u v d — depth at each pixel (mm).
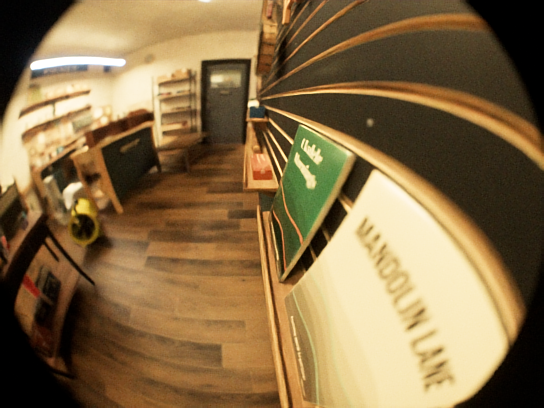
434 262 67
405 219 101
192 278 989
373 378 64
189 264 1081
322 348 148
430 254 72
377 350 81
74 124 1242
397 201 111
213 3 991
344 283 156
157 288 854
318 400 98
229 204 1759
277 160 699
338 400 75
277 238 393
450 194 63
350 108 174
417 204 94
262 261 369
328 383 106
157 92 2631
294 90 406
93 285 638
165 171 2359
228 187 2057
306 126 339
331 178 208
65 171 1291
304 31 263
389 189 121
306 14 223
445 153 64
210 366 521
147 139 1925
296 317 235
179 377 408
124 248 1043
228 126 3591
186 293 884
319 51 220
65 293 332
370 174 154
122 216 1363
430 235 76
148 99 2658
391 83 98
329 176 214
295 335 220
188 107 2844
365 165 162
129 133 1405
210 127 3518
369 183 148
